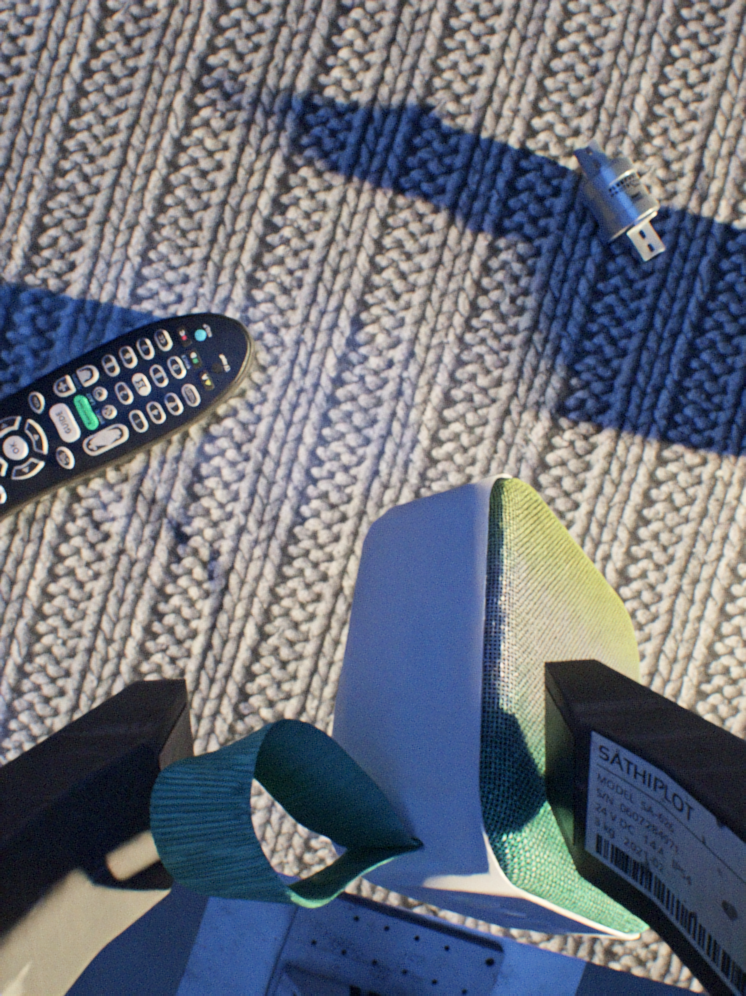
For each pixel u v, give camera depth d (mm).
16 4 357
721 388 364
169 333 337
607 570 365
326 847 368
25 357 361
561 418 363
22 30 357
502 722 117
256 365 362
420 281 361
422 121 359
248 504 363
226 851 89
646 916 91
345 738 131
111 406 333
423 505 156
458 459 364
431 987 636
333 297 361
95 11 357
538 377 363
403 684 130
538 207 361
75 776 89
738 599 366
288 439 363
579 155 344
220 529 364
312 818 114
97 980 1123
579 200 361
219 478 363
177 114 358
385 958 635
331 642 365
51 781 88
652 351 363
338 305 361
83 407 333
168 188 359
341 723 134
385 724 128
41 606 364
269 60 358
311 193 360
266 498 363
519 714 119
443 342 362
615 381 363
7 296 360
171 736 107
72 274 360
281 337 361
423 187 360
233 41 358
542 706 128
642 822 89
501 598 130
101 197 359
